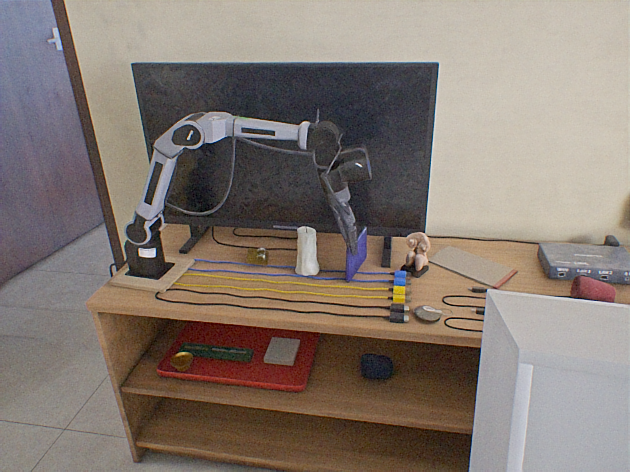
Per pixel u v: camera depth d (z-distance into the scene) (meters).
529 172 1.261
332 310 1.049
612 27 1.087
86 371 1.686
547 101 1.178
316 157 0.989
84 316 1.979
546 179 1.261
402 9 1.145
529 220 1.318
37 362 1.734
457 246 1.297
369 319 1.017
